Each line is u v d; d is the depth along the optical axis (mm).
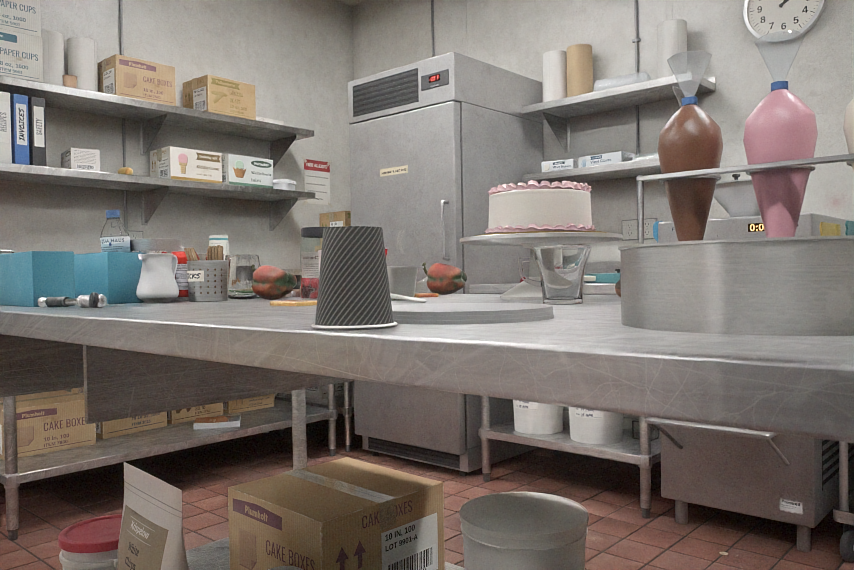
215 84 3671
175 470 3508
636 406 426
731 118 3117
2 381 1459
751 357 384
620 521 2684
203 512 2871
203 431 3279
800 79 2929
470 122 3292
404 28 4427
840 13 2826
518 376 483
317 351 626
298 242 4404
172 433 3248
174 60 3793
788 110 869
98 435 3170
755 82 3047
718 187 2535
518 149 3580
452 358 522
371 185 3577
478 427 3332
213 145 3966
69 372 1558
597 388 443
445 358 526
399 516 1559
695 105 970
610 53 3496
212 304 1304
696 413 401
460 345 516
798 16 2901
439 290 1631
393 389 3505
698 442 2547
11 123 2981
